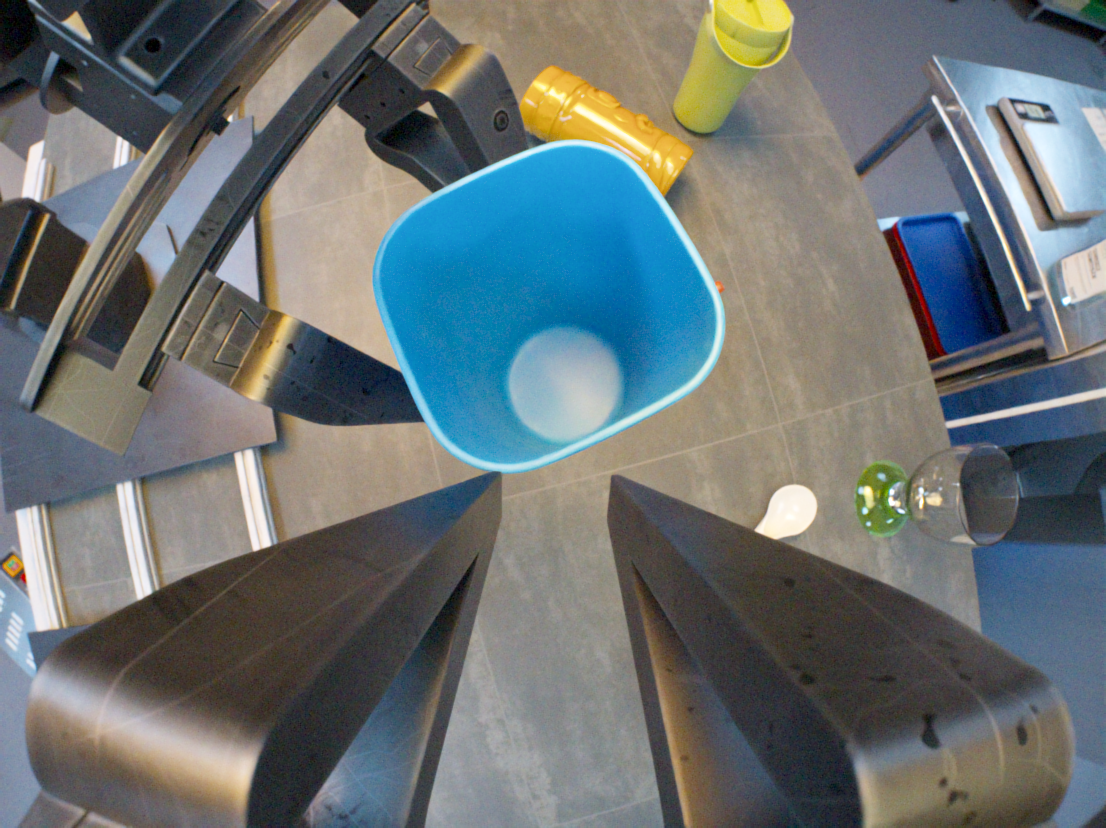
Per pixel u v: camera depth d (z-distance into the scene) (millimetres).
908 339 565
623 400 198
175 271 91
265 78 536
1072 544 628
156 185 88
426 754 58
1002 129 656
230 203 95
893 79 1786
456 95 116
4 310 304
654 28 600
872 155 931
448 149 154
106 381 84
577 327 203
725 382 531
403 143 149
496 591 479
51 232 331
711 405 526
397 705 62
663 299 131
